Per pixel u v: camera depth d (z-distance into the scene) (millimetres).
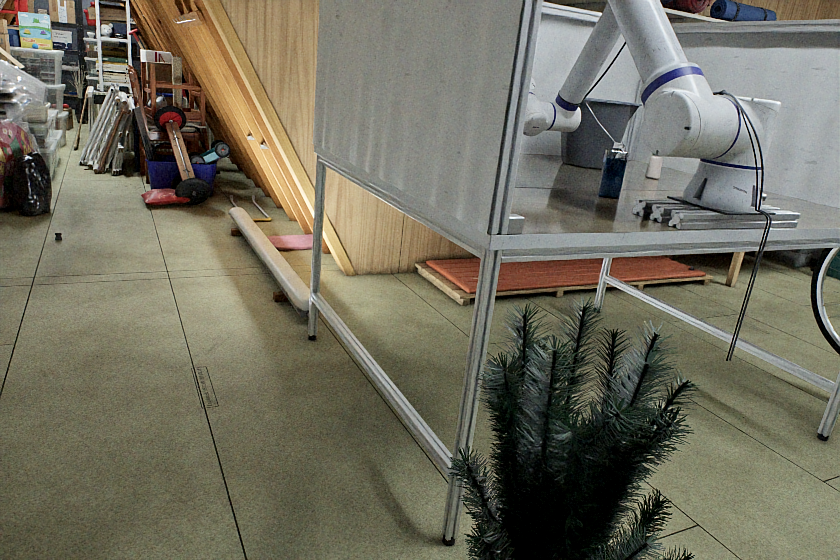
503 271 3513
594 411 660
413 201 1580
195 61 4533
